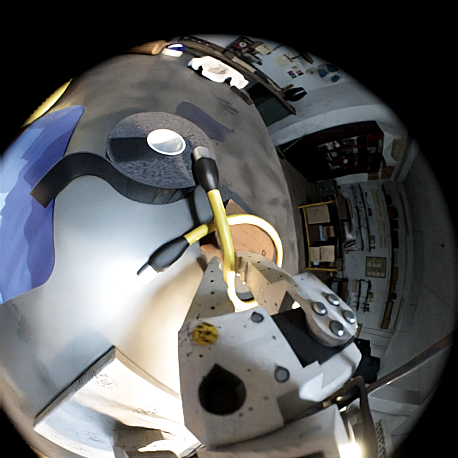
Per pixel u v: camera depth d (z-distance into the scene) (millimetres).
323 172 2210
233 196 129
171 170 66
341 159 1404
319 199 3513
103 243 71
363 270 3147
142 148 52
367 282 3060
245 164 136
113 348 76
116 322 79
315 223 2088
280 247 144
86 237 63
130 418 66
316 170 2215
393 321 2062
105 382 59
